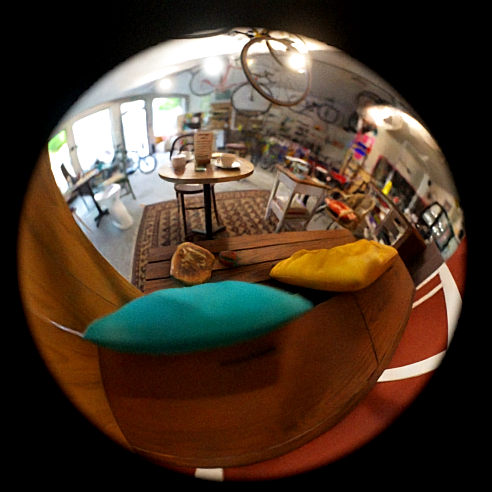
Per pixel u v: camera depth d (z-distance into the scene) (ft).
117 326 0.393
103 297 0.732
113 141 6.793
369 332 0.777
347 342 0.738
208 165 2.069
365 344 0.704
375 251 0.926
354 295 1.025
